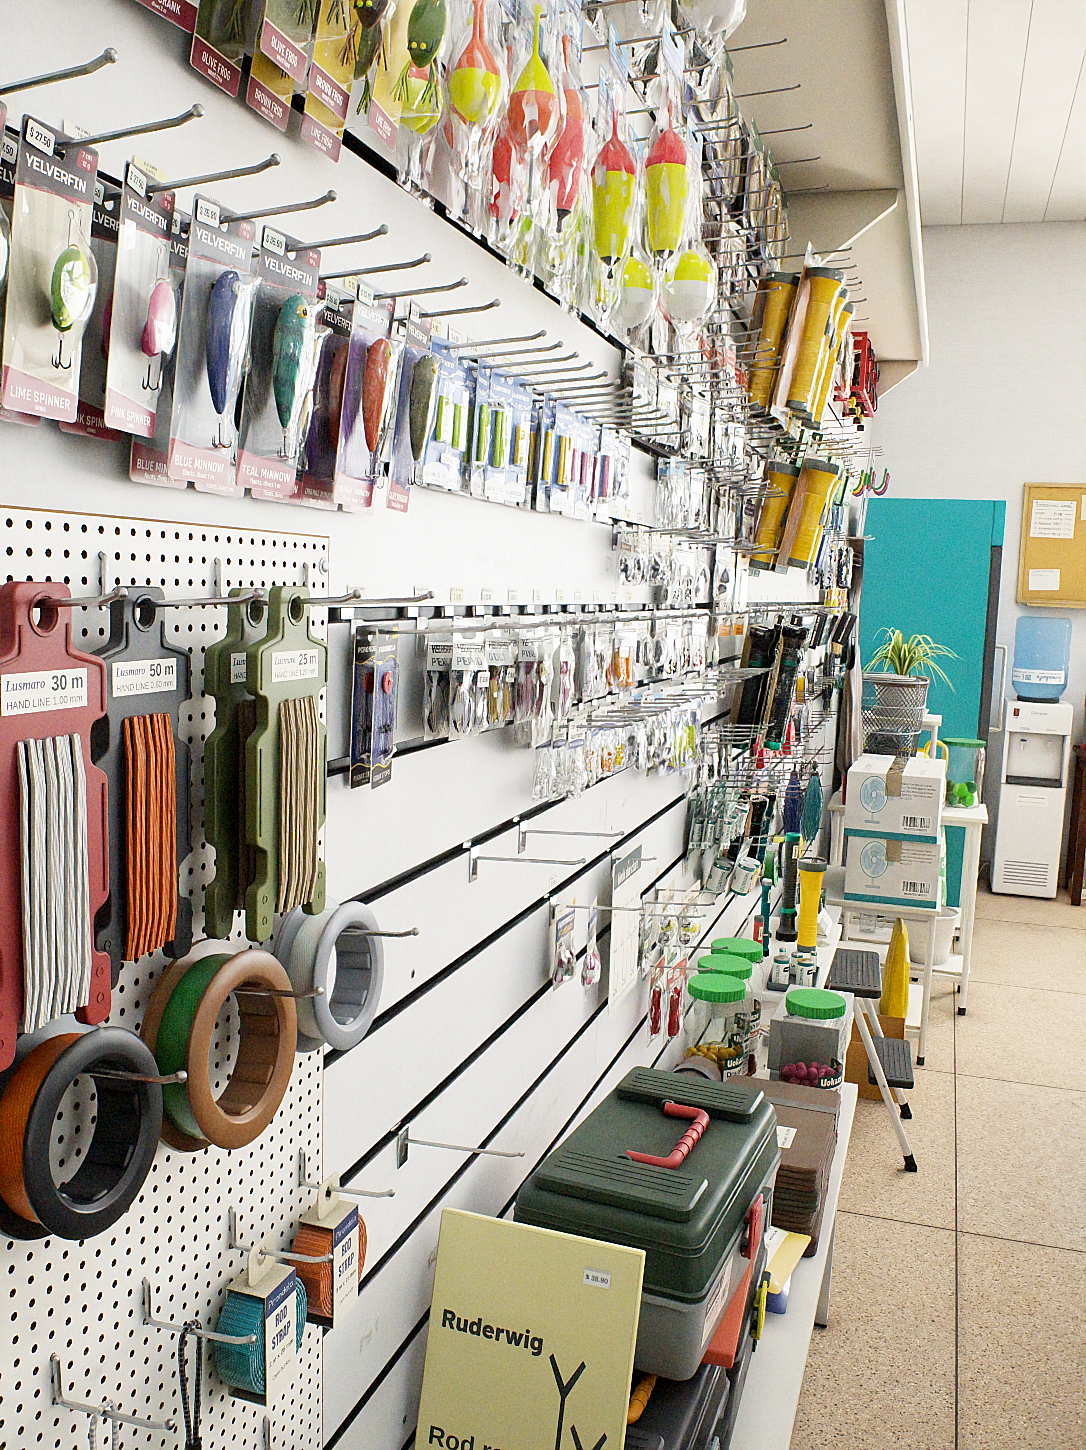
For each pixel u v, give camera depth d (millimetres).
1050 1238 2743
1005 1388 2199
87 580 578
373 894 977
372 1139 977
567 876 1456
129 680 573
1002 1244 2715
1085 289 5918
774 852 3068
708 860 2383
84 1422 613
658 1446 1037
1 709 459
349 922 775
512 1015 1336
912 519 5158
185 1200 693
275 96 710
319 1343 869
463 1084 1168
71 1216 523
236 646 660
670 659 1778
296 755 674
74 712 500
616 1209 1119
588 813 1524
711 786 2291
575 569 1397
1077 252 5911
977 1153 3174
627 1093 1362
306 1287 793
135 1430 659
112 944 574
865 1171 3060
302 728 674
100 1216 542
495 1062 1253
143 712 586
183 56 640
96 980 525
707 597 2177
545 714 1217
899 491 6311
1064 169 5188
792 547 2392
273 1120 785
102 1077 579
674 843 2052
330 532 840
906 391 6246
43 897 483
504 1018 1271
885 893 3764
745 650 2389
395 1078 1012
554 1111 1476
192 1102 614
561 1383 1025
